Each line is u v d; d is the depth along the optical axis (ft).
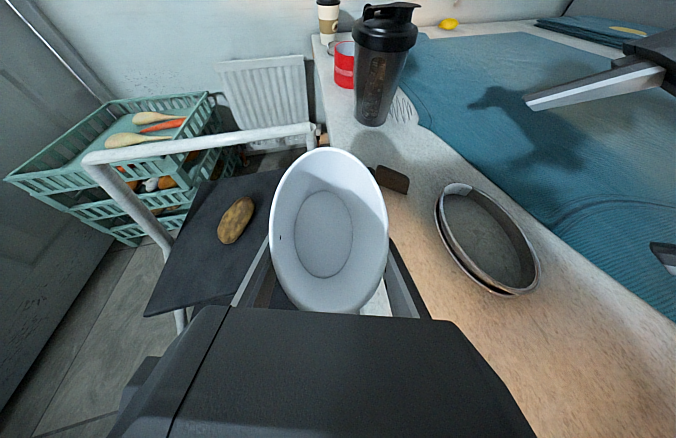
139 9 1.881
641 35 1.857
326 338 0.172
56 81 1.945
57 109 1.935
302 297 0.281
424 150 0.873
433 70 1.483
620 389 0.384
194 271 1.220
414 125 1.006
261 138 1.003
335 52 1.229
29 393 1.537
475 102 1.145
